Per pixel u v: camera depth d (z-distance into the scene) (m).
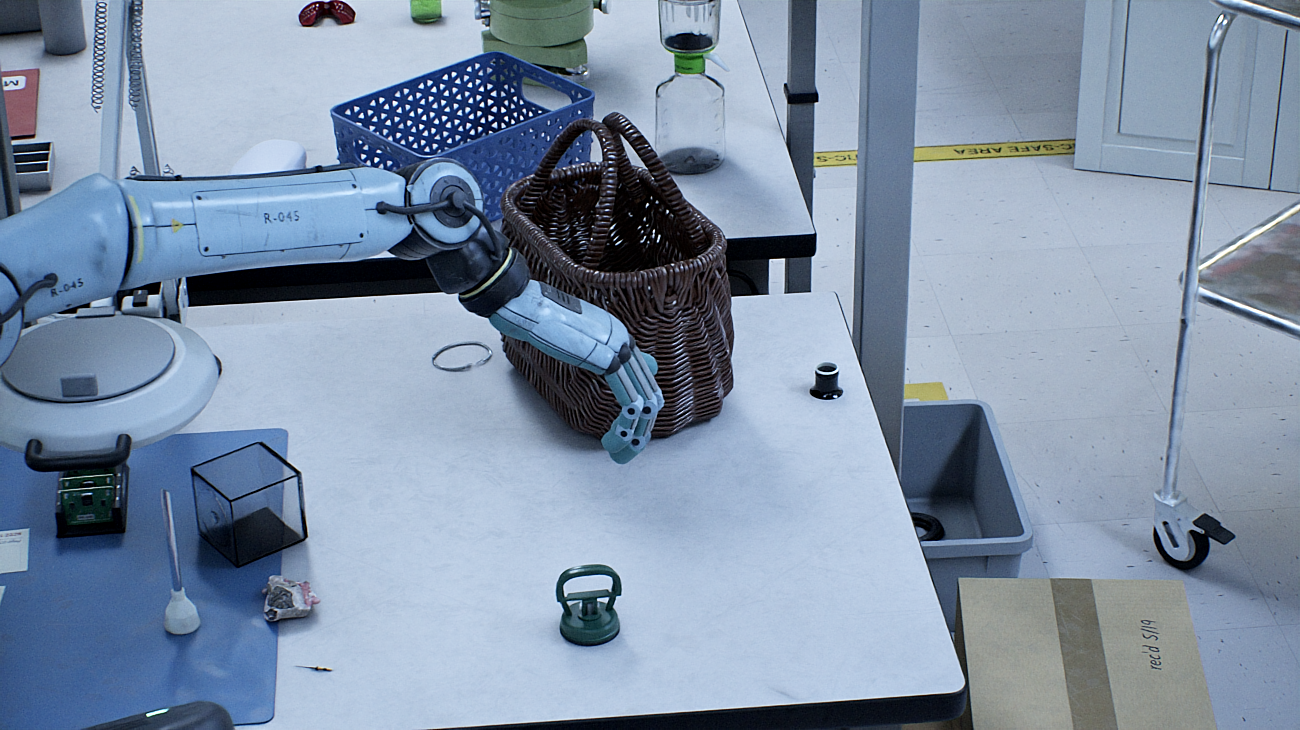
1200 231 3.593
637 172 2.723
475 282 2.129
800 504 2.522
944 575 3.655
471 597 2.390
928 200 4.952
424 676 2.284
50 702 2.251
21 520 2.507
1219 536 3.770
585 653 2.312
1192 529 3.792
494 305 2.148
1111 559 3.878
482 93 3.242
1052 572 3.850
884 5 2.788
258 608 2.374
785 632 2.337
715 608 2.371
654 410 2.206
